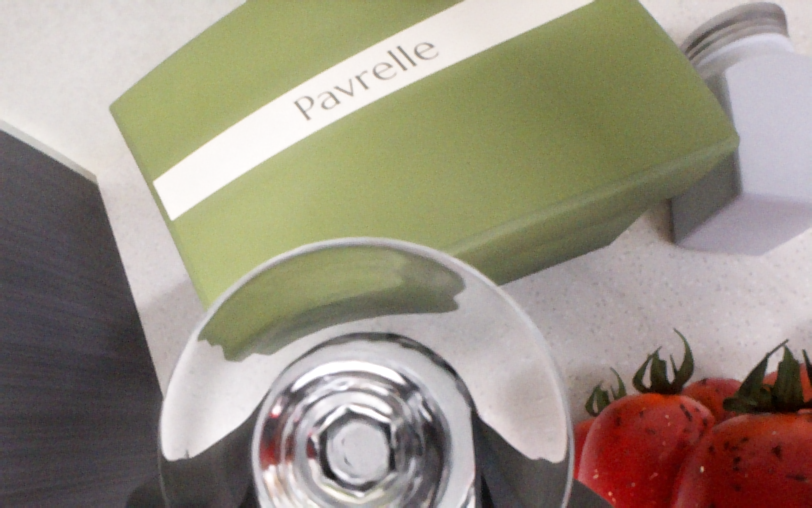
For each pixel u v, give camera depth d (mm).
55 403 177
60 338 188
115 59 155
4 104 167
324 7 86
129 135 144
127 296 249
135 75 170
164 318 246
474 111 75
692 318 89
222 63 114
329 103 99
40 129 195
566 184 68
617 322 112
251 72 109
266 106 111
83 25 129
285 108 108
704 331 87
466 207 87
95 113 194
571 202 69
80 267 213
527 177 74
